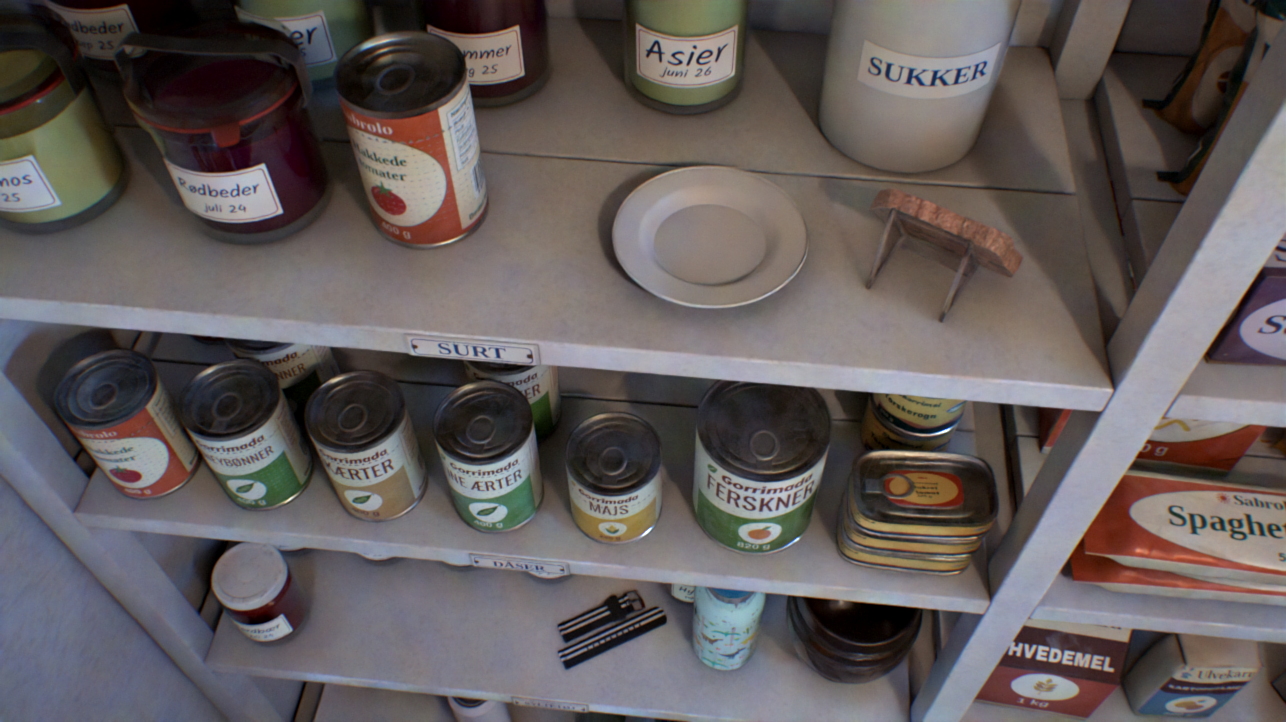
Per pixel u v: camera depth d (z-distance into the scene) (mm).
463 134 622
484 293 648
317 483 891
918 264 662
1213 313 545
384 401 814
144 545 1075
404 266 662
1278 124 450
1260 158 465
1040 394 613
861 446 912
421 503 879
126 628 1055
